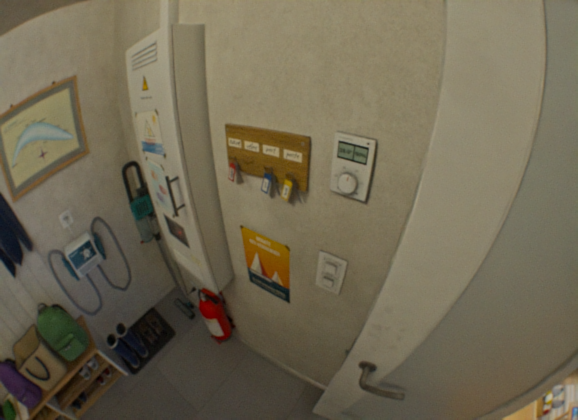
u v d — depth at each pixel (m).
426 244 0.262
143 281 1.494
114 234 1.195
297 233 0.648
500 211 0.189
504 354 0.264
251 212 0.717
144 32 0.615
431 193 0.232
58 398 0.470
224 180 0.719
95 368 0.819
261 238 0.748
